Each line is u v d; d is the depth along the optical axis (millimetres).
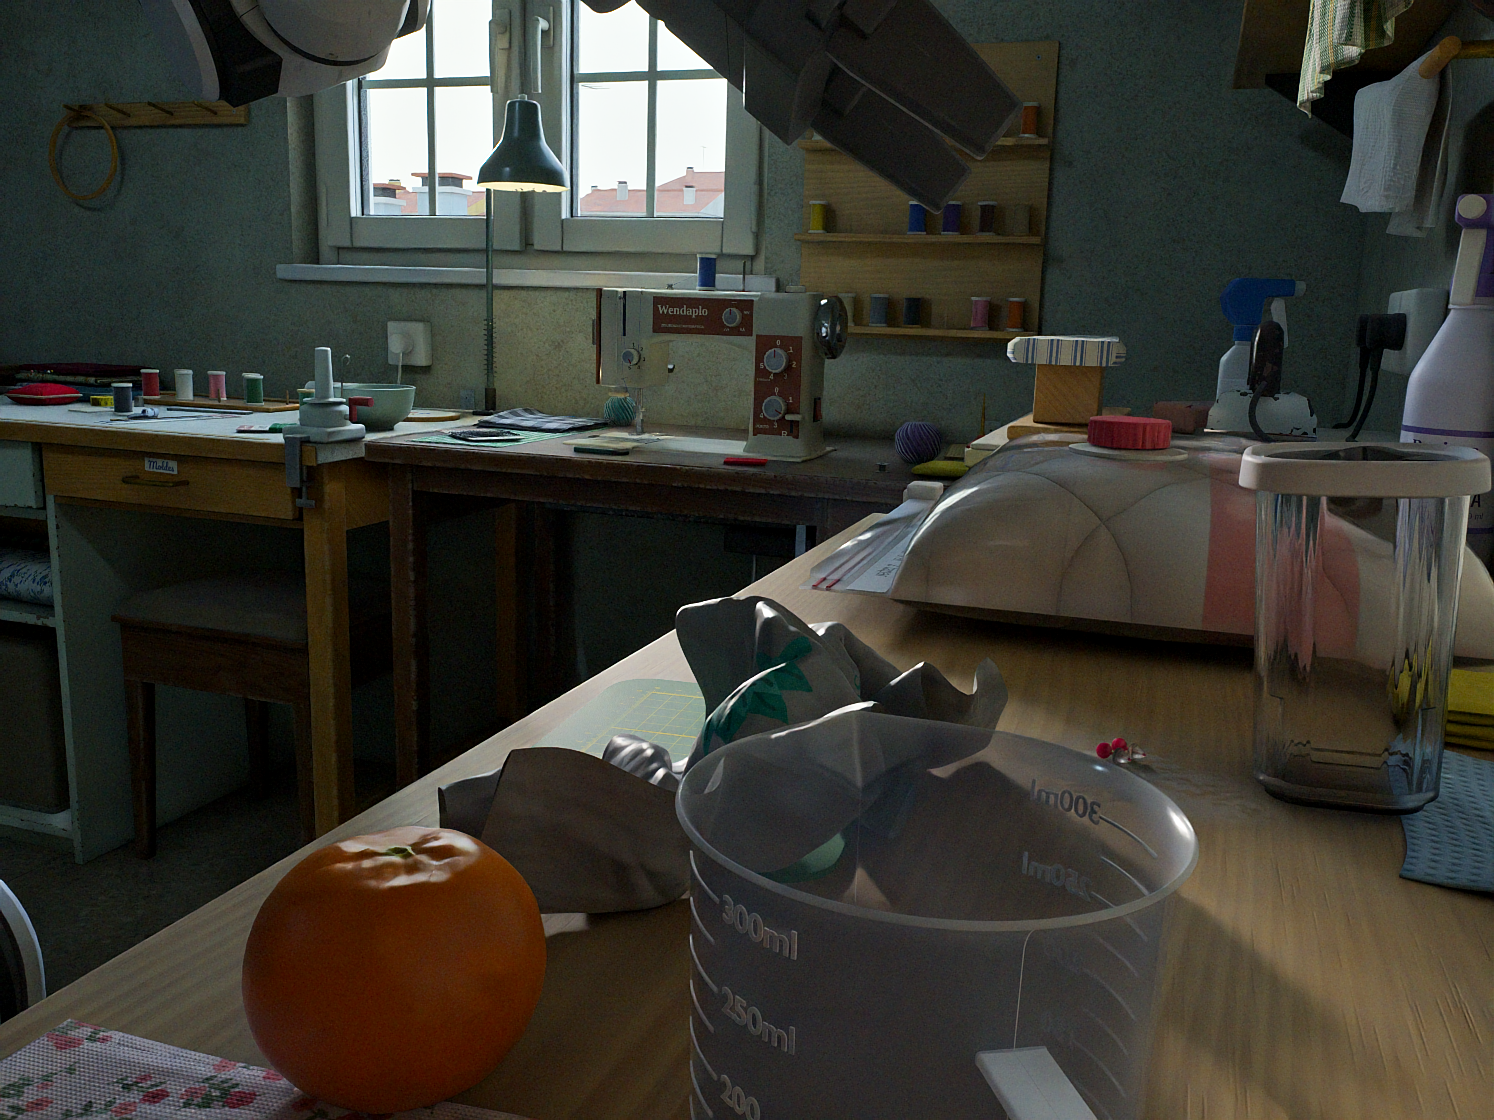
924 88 387
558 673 2401
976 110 388
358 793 2473
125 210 2609
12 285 2746
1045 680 599
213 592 2090
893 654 636
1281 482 424
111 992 307
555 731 497
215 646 2017
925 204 481
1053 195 1996
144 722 2108
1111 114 1947
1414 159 1071
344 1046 242
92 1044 282
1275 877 393
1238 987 327
